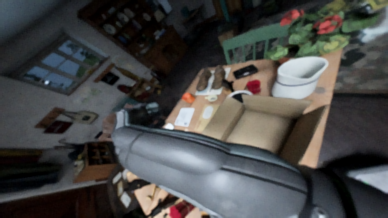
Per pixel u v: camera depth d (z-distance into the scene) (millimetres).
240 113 424
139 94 3034
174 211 306
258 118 409
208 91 652
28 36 1601
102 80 2309
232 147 53
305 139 210
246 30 2129
